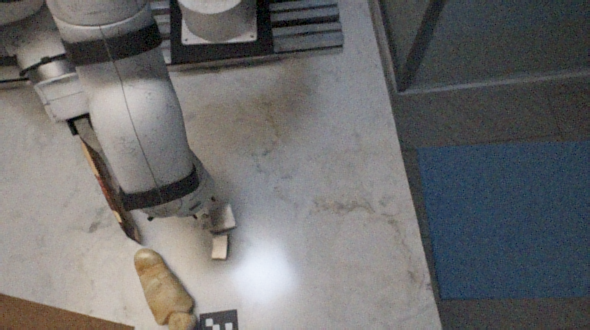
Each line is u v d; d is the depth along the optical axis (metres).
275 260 0.661
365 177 0.706
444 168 1.450
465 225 1.378
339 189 0.699
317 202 0.692
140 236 0.680
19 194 0.710
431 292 0.638
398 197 0.692
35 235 0.685
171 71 0.789
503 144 1.476
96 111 0.388
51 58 0.595
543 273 1.319
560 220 1.377
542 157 1.455
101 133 0.392
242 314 0.633
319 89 0.768
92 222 0.690
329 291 0.642
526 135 1.494
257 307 0.637
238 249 0.668
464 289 1.308
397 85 1.505
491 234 1.366
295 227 0.679
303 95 0.764
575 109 1.526
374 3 1.672
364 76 0.775
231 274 0.655
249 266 0.658
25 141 0.745
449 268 1.331
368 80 0.772
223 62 0.780
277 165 0.717
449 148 1.475
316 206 0.690
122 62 0.376
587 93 1.547
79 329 0.631
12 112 0.766
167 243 0.674
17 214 0.698
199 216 0.689
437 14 1.155
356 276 0.649
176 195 0.450
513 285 1.309
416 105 1.547
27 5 0.534
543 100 1.541
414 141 1.497
